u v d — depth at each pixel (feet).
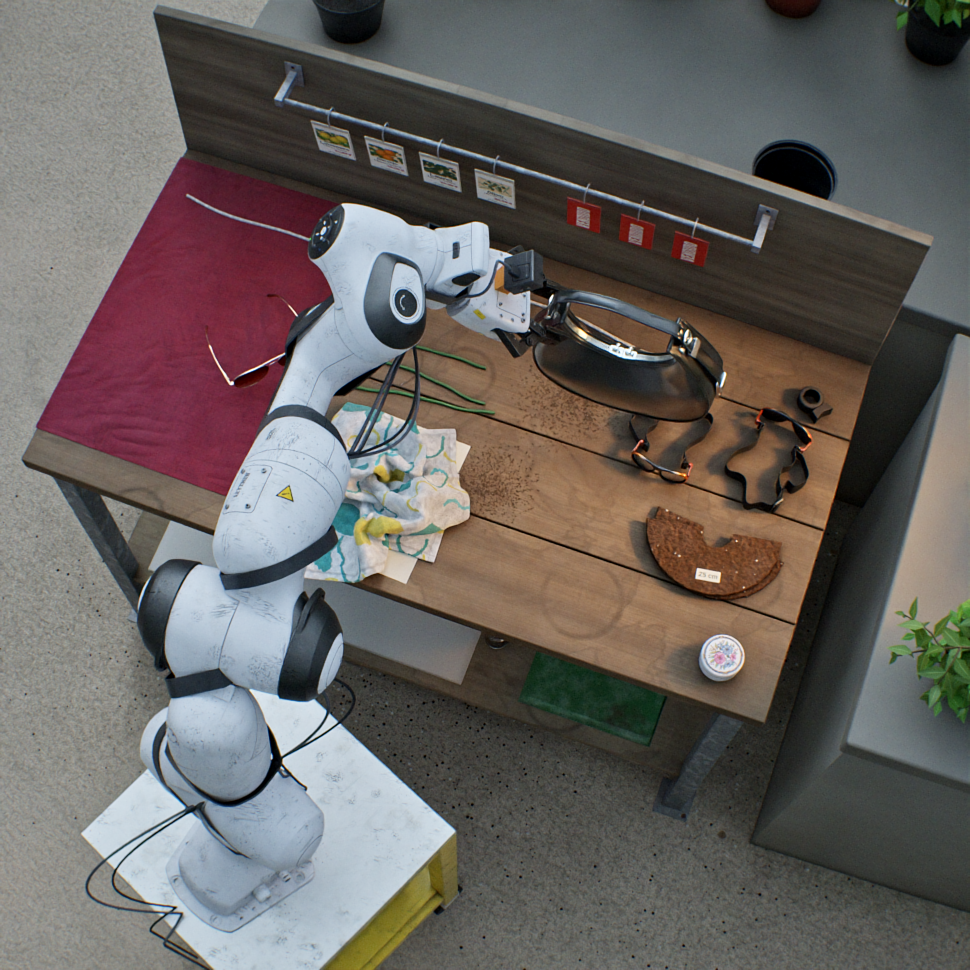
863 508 9.666
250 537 4.923
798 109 8.435
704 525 7.442
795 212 6.872
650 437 7.620
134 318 7.835
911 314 7.995
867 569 8.503
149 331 7.806
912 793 7.328
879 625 7.067
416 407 5.914
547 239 7.844
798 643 9.956
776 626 7.246
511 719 9.733
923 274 8.027
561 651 7.184
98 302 10.867
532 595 7.290
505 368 7.755
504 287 5.941
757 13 8.710
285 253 7.997
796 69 8.550
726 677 7.052
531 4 8.694
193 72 7.546
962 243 8.112
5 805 9.432
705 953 9.161
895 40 8.665
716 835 9.455
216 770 5.224
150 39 11.824
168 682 5.152
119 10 11.948
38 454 7.531
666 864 9.380
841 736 7.327
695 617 7.259
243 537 4.926
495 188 7.260
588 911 9.259
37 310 10.837
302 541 5.008
